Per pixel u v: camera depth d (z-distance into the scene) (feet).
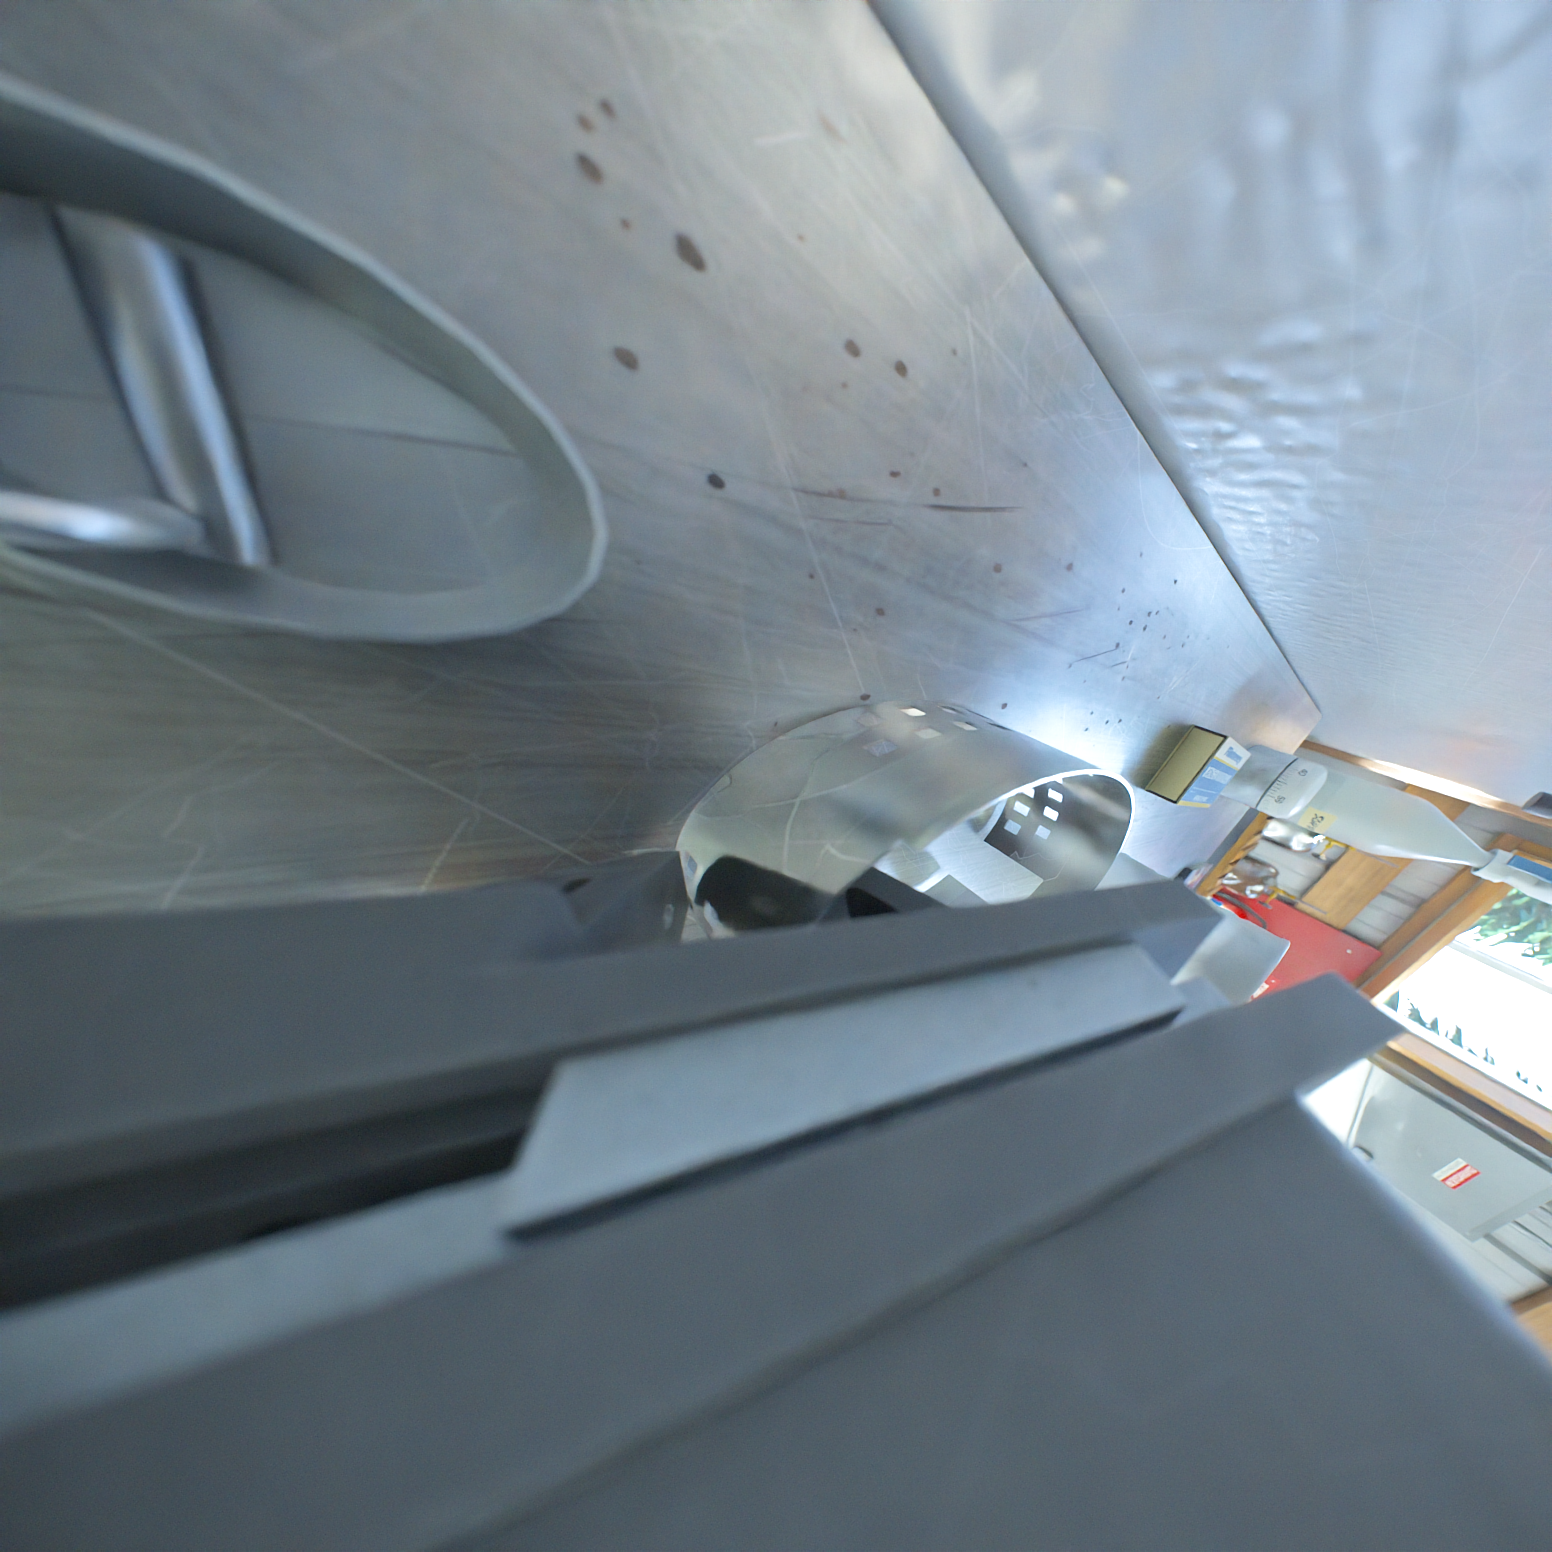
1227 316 0.219
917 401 0.220
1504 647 0.508
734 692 0.244
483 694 0.181
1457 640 0.534
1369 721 1.497
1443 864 4.059
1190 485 0.387
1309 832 3.267
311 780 0.164
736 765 0.264
